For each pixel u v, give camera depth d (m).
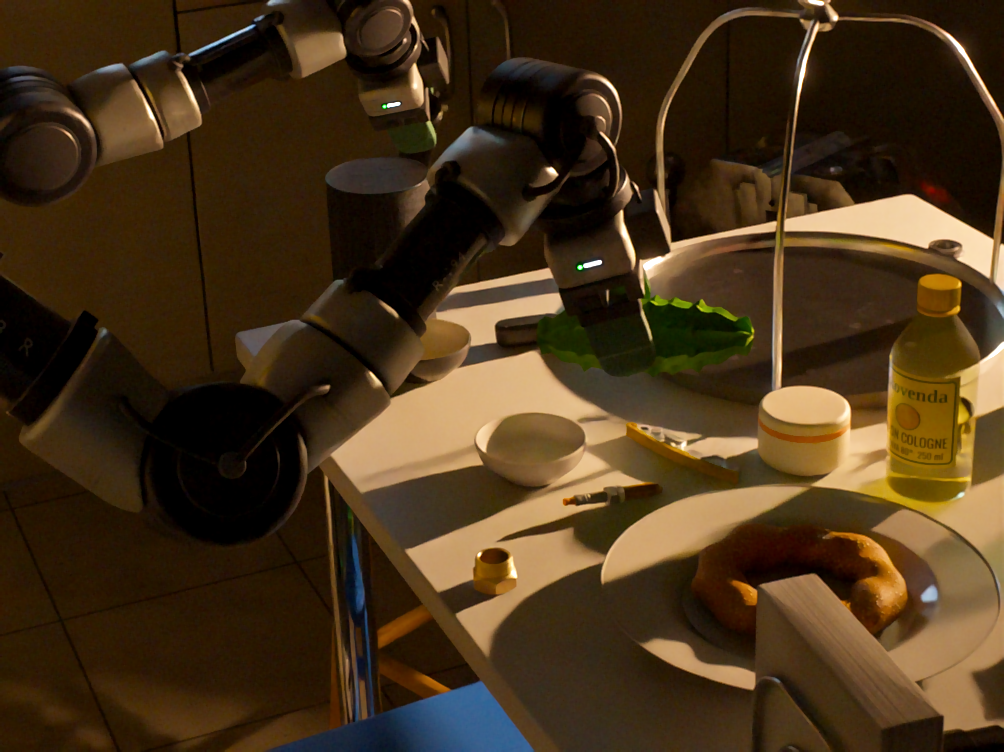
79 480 1.196
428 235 1.266
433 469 1.577
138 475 1.179
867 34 3.299
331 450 1.236
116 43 2.837
